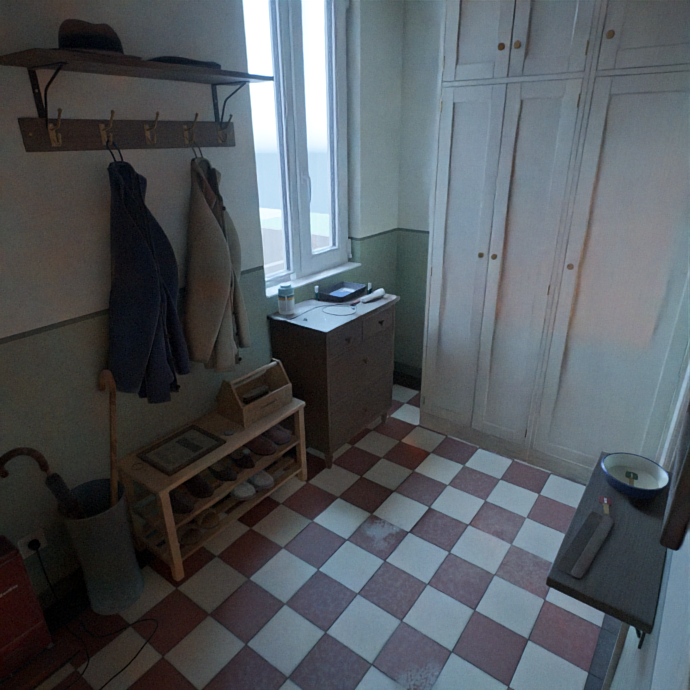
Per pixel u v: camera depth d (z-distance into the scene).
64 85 1.532
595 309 2.211
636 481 0.981
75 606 1.880
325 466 2.660
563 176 2.105
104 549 1.733
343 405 2.560
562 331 2.323
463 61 2.199
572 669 1.640
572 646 1.714
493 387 2.647
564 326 2.310
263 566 2.045
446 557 2.080
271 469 2.497
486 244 2.404
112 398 1.765
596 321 2.225
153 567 2.046
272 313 2.495
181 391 2.172
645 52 1.810
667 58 1.779
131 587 1.861
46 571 1.852
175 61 1.559
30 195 1.525
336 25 2.531
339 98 2.673
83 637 1.763
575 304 2.255
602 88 1.923
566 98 2.005
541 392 2.485
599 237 2.106
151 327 1.768
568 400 2.423
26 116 1.470
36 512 1.769
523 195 2.234
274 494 2.457
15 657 1.542
